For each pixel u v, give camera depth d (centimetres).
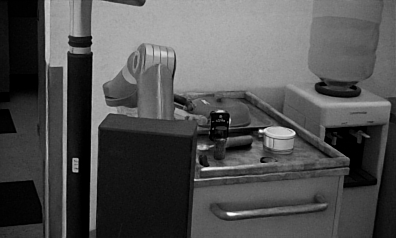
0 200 405.3
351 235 288.0
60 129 271.3
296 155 223.1
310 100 275.2
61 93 267.3
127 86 204.1
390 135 294.8
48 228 283.8
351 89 290.1
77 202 153.3
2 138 505.3
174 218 145.2
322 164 211.8
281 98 300.2
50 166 274.2
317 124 270.7
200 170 198.8
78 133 148.8
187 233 147.3
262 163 205.8
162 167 142.4
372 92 314.9
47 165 279.9
